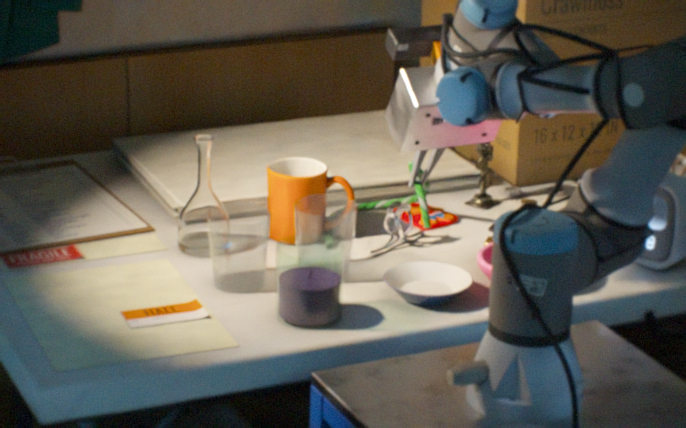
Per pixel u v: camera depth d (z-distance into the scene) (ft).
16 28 8.692
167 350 6.670
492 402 6.244
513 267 6.093
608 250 6.346
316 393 6.560
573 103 5.986
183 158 8.461
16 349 6.648
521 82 6.106
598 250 6.299
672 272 7.515
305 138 8.787
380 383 6.504
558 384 6.221
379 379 6.535
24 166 8.511
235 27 9.292
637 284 7.384
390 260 7.574
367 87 9.582
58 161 8.634
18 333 6.778
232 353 6.670
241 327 6.893
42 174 8.438
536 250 6.068
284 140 8.751
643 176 6.231
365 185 8.185
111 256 7.528
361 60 9.525
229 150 8.587
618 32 8.427
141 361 6.581
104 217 7.920
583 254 6.227
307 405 9.950
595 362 6.707
